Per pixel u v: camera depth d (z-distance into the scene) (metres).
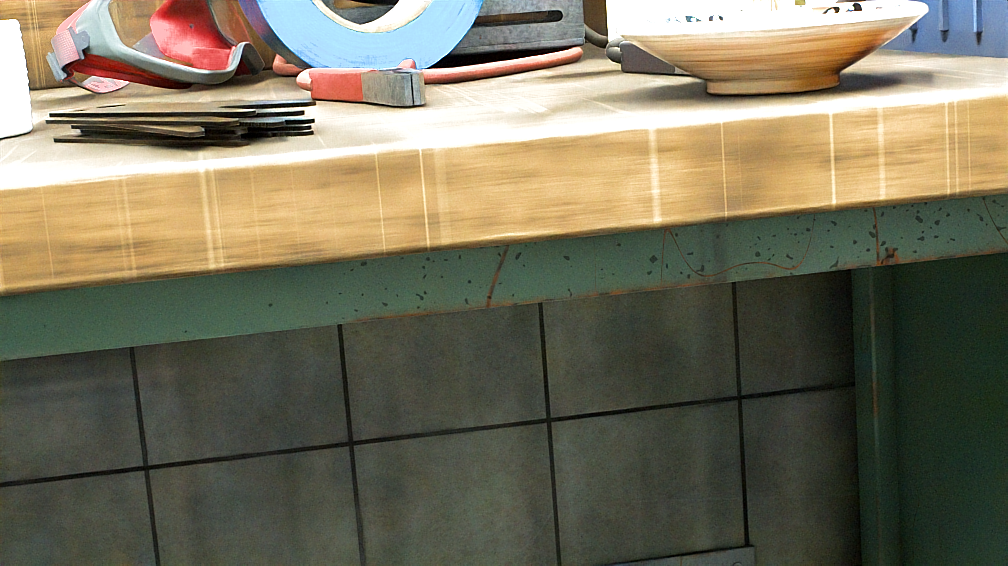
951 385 1.122
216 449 1.209
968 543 1.121
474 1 0.922
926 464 1.180
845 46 0.625
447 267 0.621
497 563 1.260
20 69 0.728
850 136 0.596
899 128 0.599
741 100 0.631
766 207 0.596
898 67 0.735
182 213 0.562
